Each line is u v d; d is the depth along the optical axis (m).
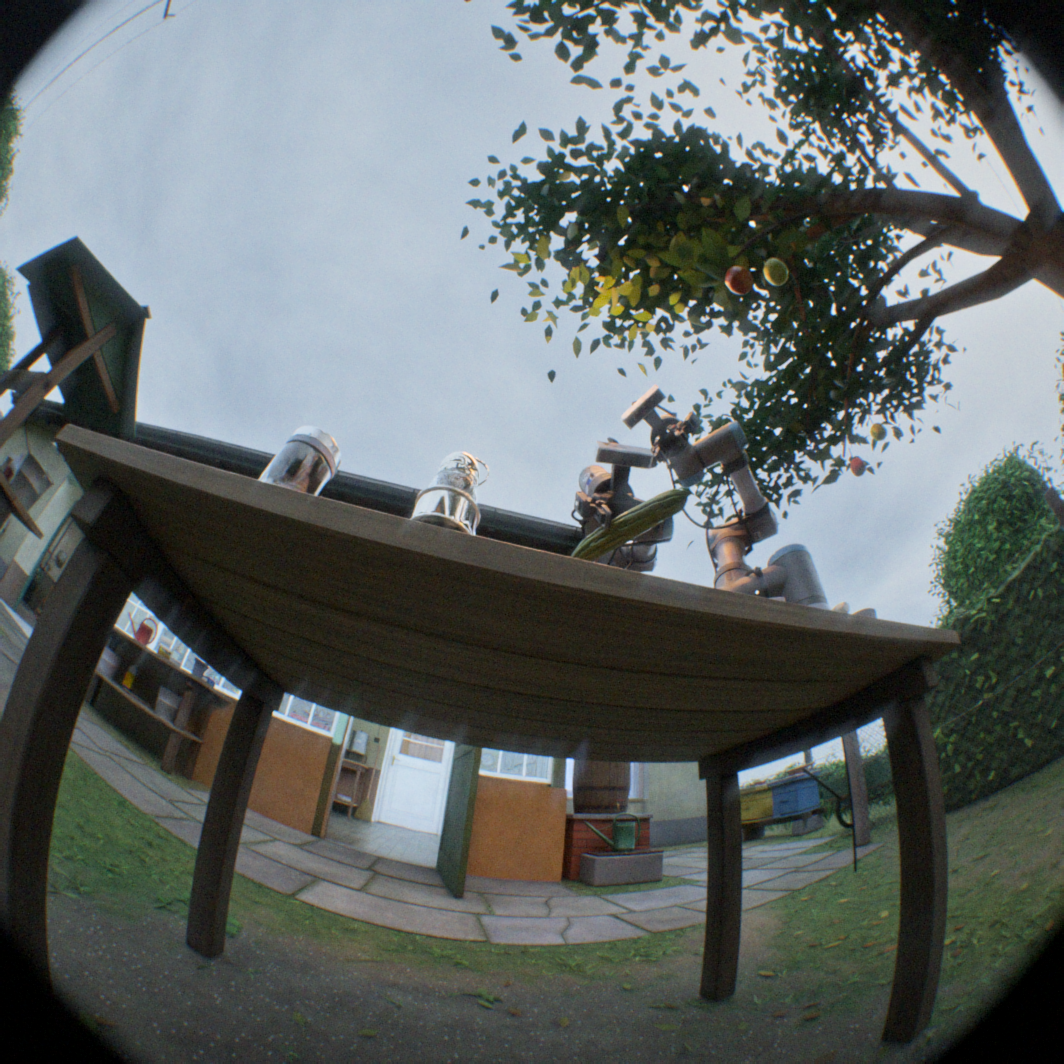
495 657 0.389
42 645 0.145
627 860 2.115
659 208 1.356
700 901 1.292
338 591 0.325
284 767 2.221
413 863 2.089
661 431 0.655
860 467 1.093
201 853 0.385
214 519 0.269
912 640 0.343
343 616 0.365
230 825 0.459
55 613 0.172
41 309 0.782
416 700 0.574
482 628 0.341
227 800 0.489
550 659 0.382
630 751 0.769
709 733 0.632
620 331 1.830
